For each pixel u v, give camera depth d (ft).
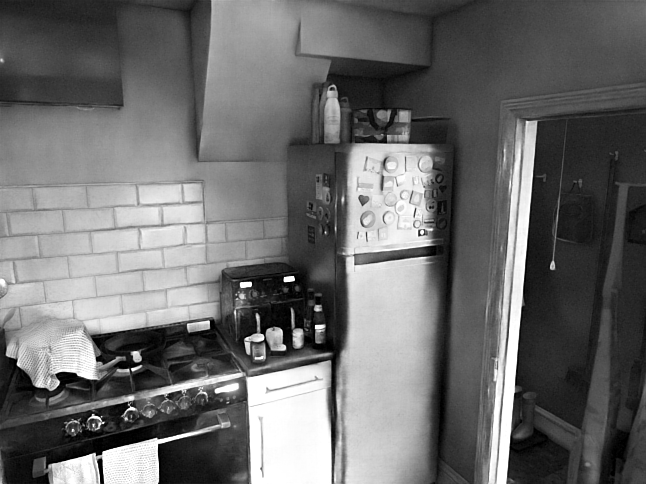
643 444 3.702
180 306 7.937
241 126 7.436
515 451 9.363
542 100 5.806
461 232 7.387
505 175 6.457
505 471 7.473
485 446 7.279
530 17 5.921
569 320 9.234
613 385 4.025
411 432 7.775
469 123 7.026
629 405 8.045
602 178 8.384
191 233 7.790
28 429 5.411
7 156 6.495
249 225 8.217
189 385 6.184
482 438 7.301
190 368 6.688
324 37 6.770
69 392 6.012
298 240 8.042
